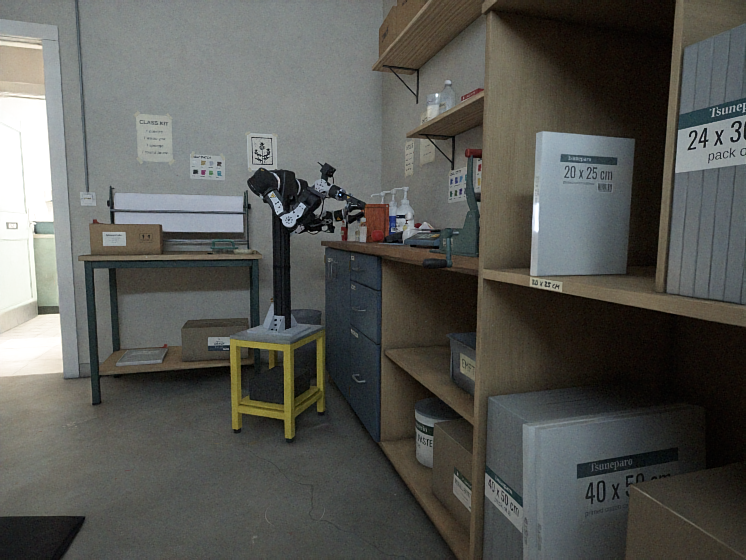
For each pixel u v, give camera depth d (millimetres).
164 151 3018
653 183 1085
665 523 582
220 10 3030
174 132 3025
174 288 3124
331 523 1518
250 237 3234
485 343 997
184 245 3114
